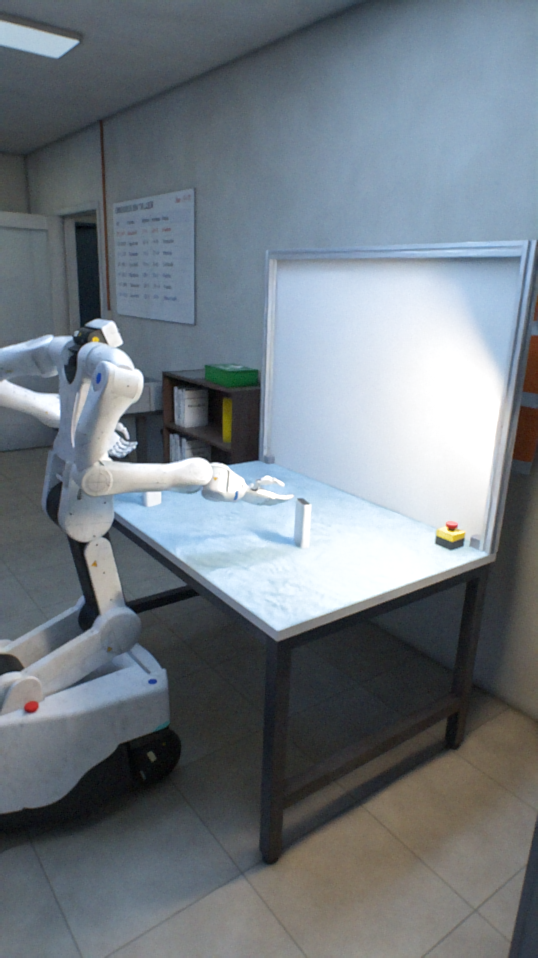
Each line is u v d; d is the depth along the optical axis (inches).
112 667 85.40
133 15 109.73
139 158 168.65
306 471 110.01
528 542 92.41
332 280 97.55
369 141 104.79
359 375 95.95
